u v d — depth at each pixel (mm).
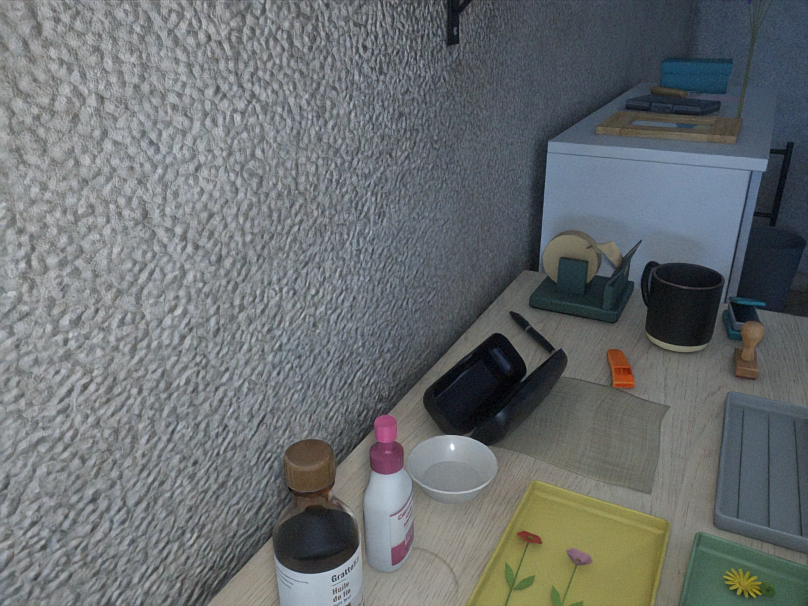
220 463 501
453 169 789
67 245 353
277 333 535
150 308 412
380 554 513
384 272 681
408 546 528
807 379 770
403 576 519
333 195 571
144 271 403
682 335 813
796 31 2472
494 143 895
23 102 318
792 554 533
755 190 1294
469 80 783
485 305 985
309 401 597
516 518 558
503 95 892
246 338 501
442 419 662
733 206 952
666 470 628
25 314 339
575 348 845
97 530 407
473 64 785
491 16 806
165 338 428
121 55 361
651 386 761
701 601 490
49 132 333
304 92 509
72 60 337
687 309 797
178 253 425
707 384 763
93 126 354
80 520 394
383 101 617
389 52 610
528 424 695
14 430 346
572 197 1057
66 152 343
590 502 575
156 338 421
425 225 748
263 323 517
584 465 635
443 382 710
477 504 590
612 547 538
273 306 524
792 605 485
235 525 532
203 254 445
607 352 815
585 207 1053
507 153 949
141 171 387
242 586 512
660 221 1008
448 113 748
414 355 787
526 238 1111
